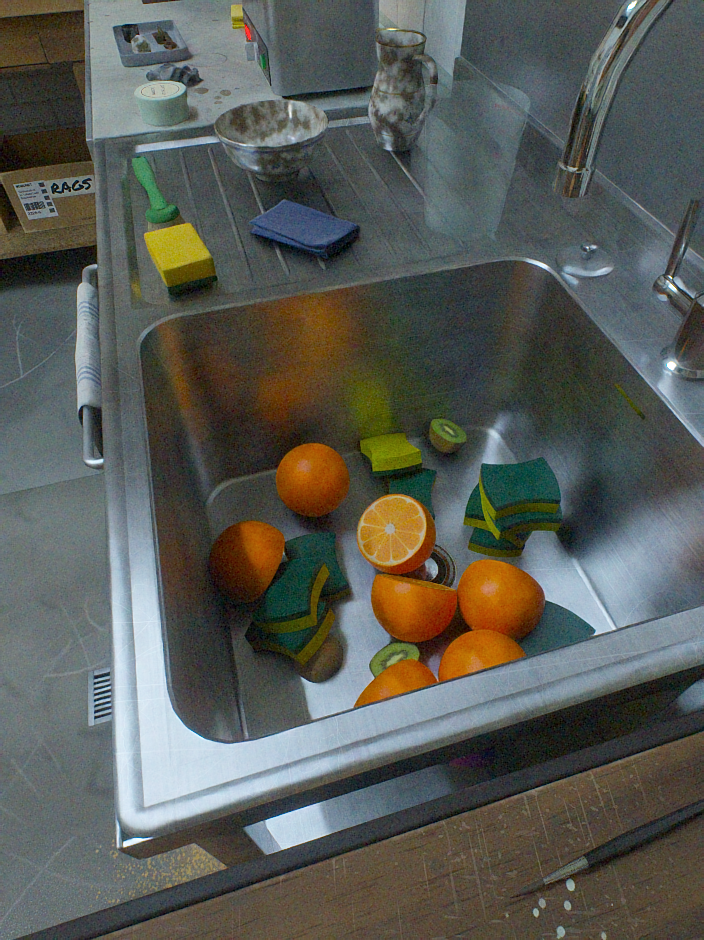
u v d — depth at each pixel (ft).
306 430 2.794
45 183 6.705
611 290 2.263
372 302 2.389
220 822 1.206
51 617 4.638
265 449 2.809
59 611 4.669
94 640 4.518
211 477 2.798
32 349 6.667
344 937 1.052
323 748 1.251
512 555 2.596
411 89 2.838
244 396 2.548
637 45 1.139
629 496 2.160
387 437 2.922
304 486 2.518
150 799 1.193
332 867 1.117
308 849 1.140
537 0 2.564
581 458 2.406
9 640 4.523
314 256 2.464
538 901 1.083
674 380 1.948
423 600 2.149
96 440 2.589
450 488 2.846
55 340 6.764
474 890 1.094
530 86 2.751
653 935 1.051
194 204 2.726
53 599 4.735
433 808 1.182
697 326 1.832
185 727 1.280
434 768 3.338
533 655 1.380
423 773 3.322
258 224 2.539
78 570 4.898
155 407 2.104
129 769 1.223
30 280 7.514
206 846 1.515
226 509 2.779
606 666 1.354
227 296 2.258
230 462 2.806
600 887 1.095
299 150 2.655
